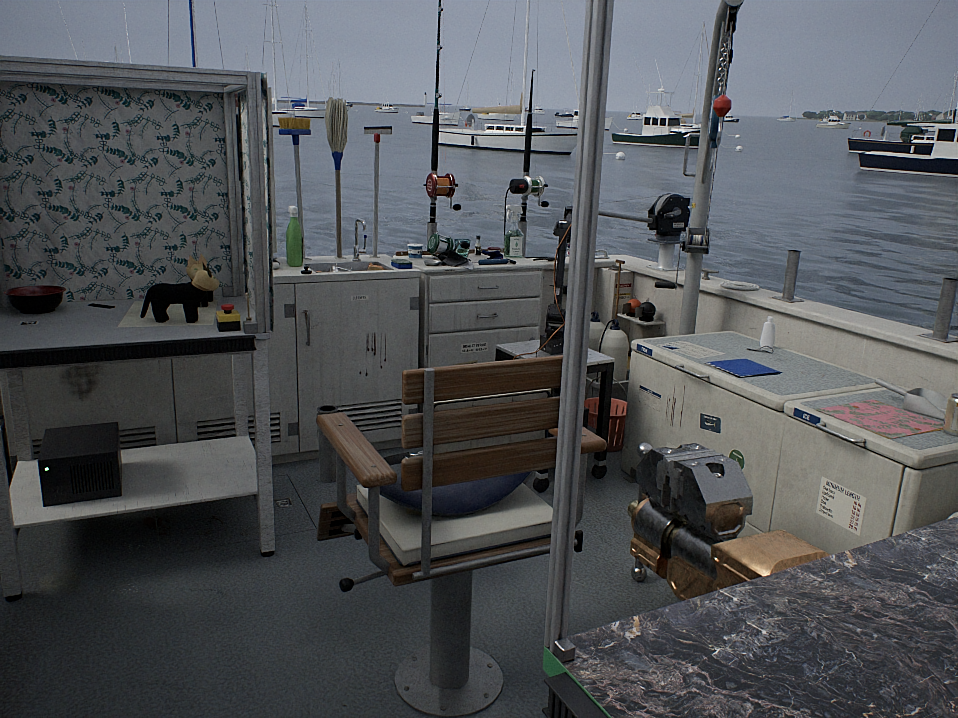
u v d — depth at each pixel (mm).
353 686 2124
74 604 2443
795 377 2946
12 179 2719
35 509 2540
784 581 1102
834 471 2503
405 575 1753
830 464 2515
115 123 2799
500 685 2137
